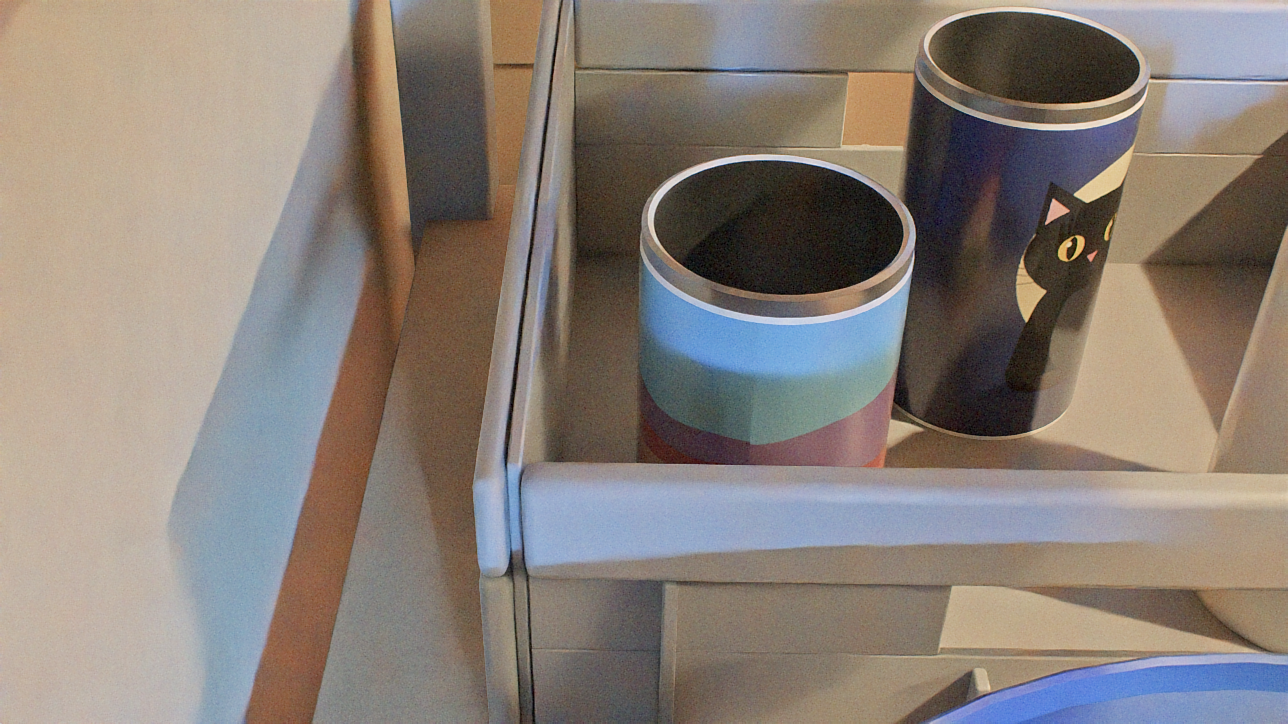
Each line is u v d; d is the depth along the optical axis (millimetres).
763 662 417
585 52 611
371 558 542
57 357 340
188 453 440
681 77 617
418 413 607
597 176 646
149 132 401
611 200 653
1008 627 498
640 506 371
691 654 416
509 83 812
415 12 657
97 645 368
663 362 434
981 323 542
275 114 537
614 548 379
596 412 584
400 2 654
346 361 677
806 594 400
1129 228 659
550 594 401
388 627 516
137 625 398
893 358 437
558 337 533
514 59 794
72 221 348
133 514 393
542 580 398
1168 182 645
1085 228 521
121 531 384
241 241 495
